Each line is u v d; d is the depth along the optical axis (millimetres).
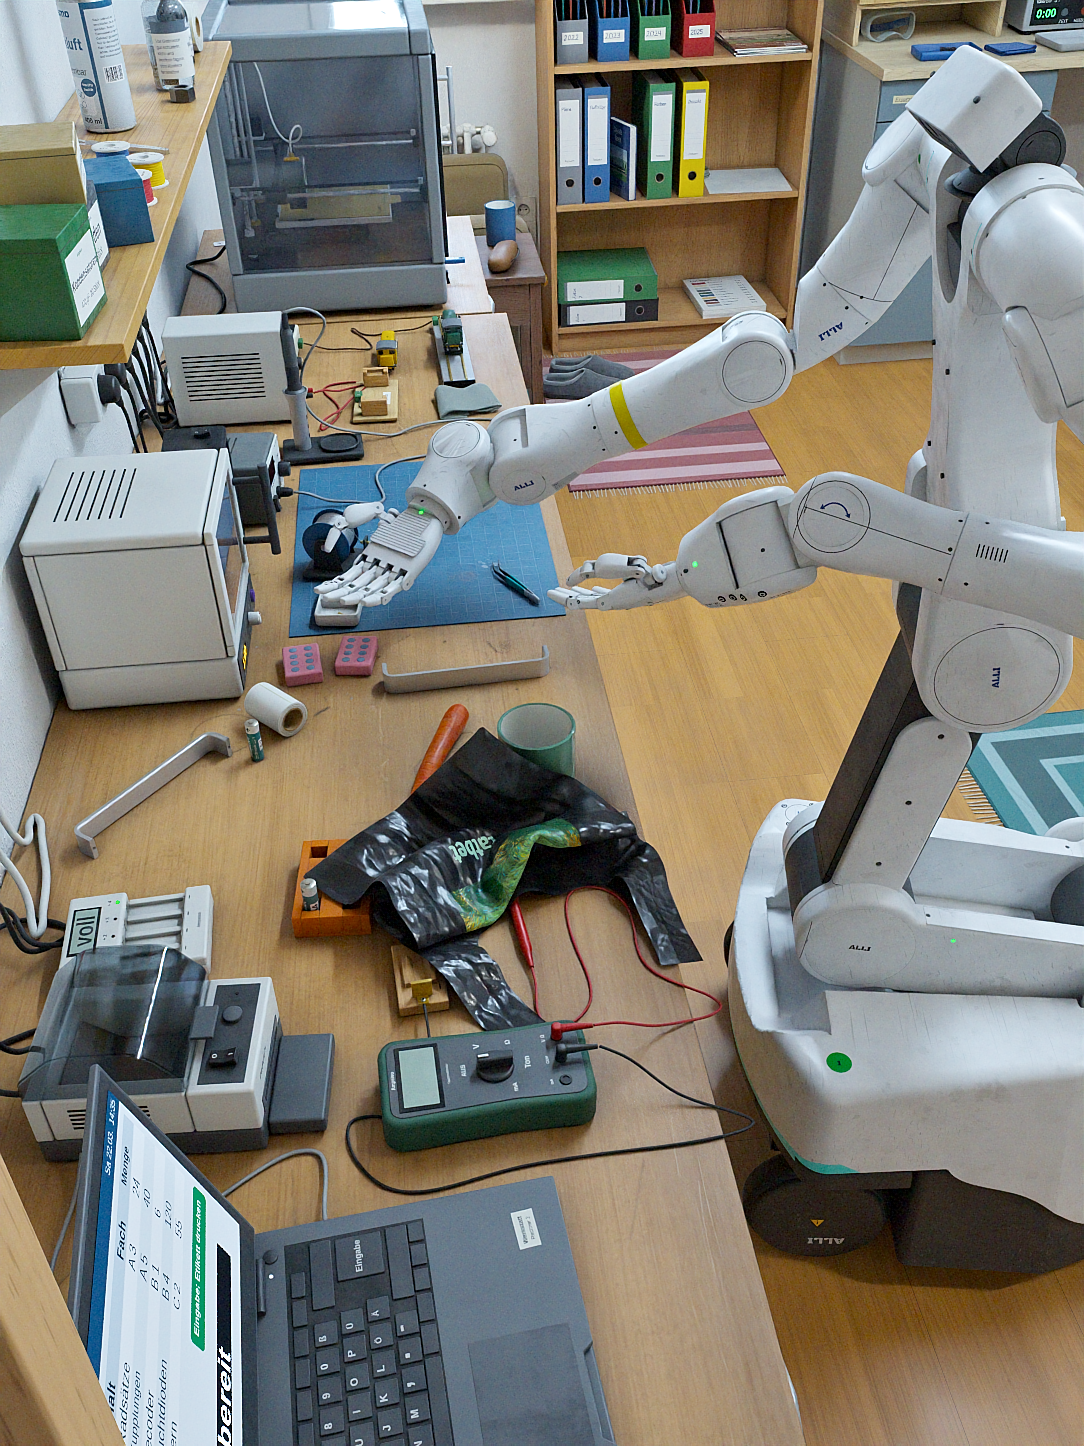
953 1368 1673
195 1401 794
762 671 2889
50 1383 213
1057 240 1008
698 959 1208
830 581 3181
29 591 1493
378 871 1273
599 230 4433
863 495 1188
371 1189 1027
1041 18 3895
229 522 1622
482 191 4080
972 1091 1566
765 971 1772
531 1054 1078
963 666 1380
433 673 1542
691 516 3458
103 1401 241
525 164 4305
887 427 3854
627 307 4296
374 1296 937
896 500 1189
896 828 1564
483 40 4079
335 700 1543
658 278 4552
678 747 2682
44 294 1132
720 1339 927
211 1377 824
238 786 1421
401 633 1654
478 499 1622
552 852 1321
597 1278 964
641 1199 1014
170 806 1398
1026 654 1367
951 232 1245
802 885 1673
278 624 1677
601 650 2970
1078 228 1009
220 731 1500
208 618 1472
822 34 4132
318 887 1248
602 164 4023
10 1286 199
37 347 1146
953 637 1360
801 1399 1646
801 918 1641
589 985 1182
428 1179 1032
